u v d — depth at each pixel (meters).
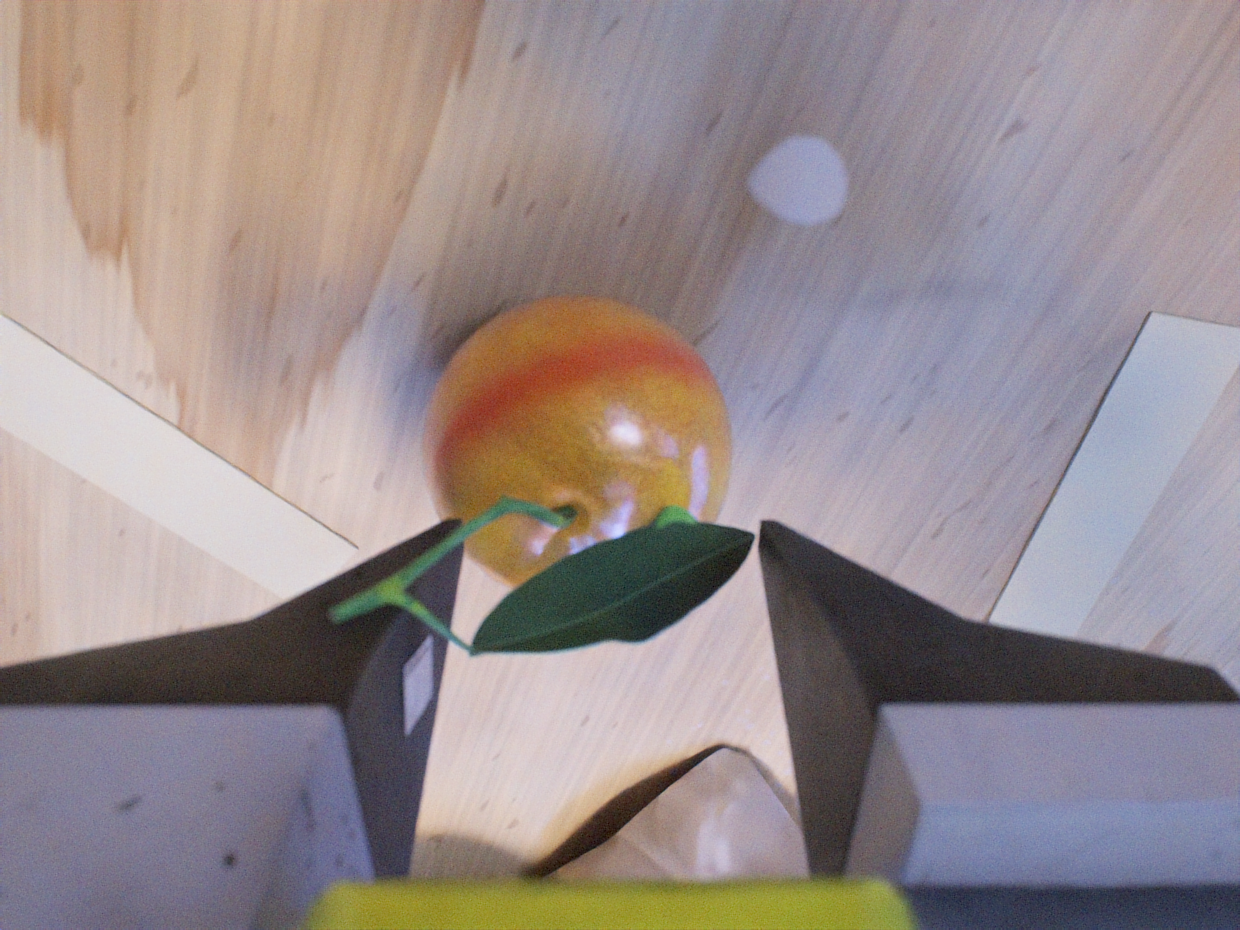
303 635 0.090
